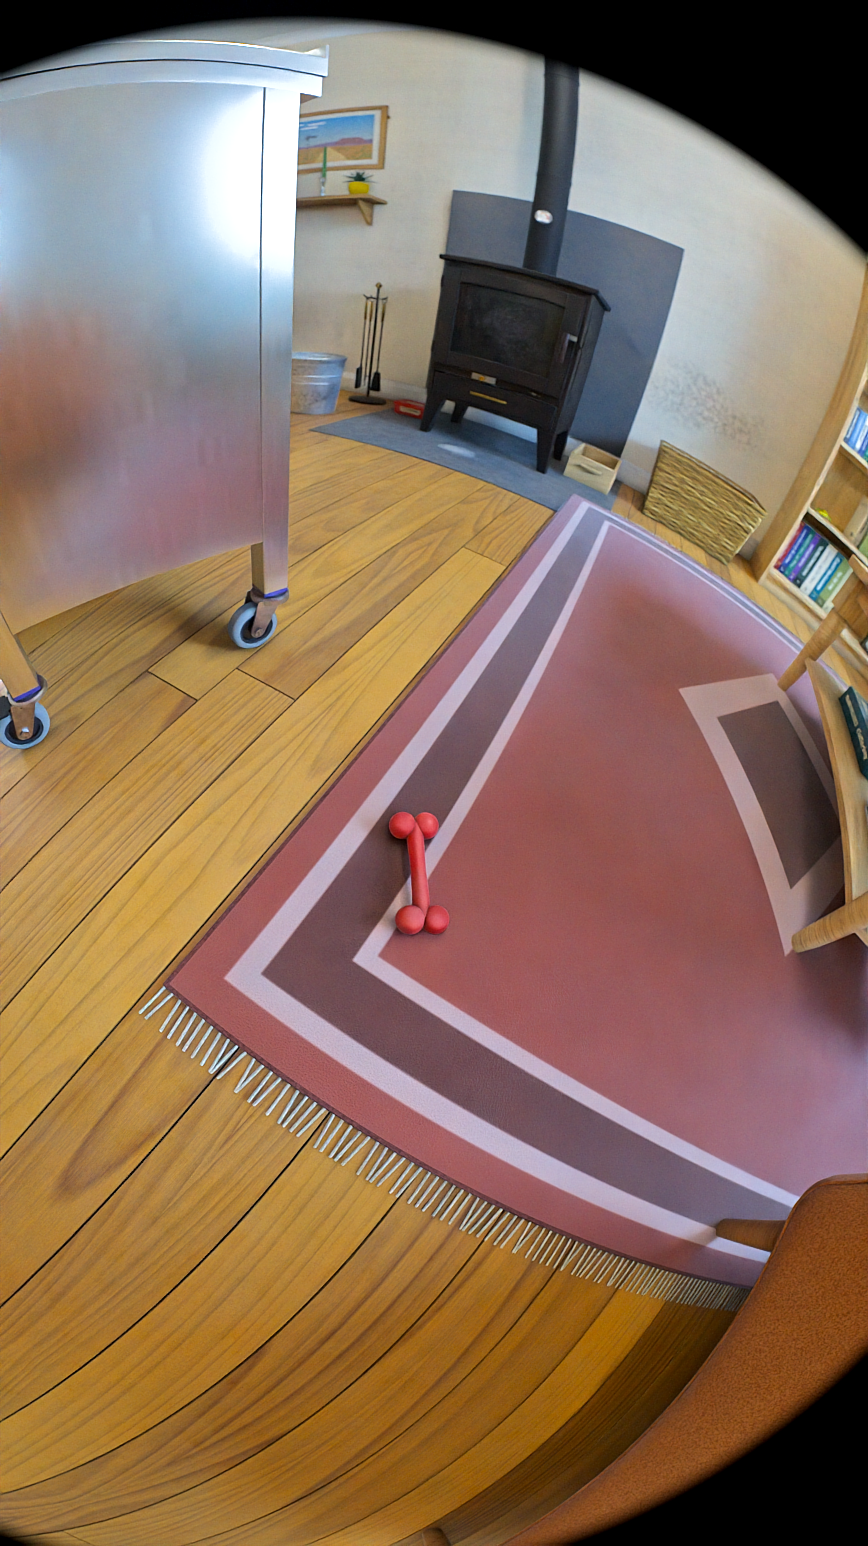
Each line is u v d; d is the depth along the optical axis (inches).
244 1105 15.96
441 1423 7.02
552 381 39.31
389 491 42.67
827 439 22.13
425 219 34.84
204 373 13.19
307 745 24.71
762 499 41.27
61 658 28.10
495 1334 9.97
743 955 18.30
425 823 20.85
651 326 32.13
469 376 45.83
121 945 19.07
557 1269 11.49
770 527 42.73
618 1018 17.24
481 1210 13.49
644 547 42.40
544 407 43.44
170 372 12.55
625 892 20.45
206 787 23.26
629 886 20.62
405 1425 7.17
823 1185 6.08
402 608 31.25
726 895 20.21
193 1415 7.53
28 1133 14.51
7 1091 15.32
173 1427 6.88
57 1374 7.88
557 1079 16.06
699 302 22.97
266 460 18.03
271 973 18.53
